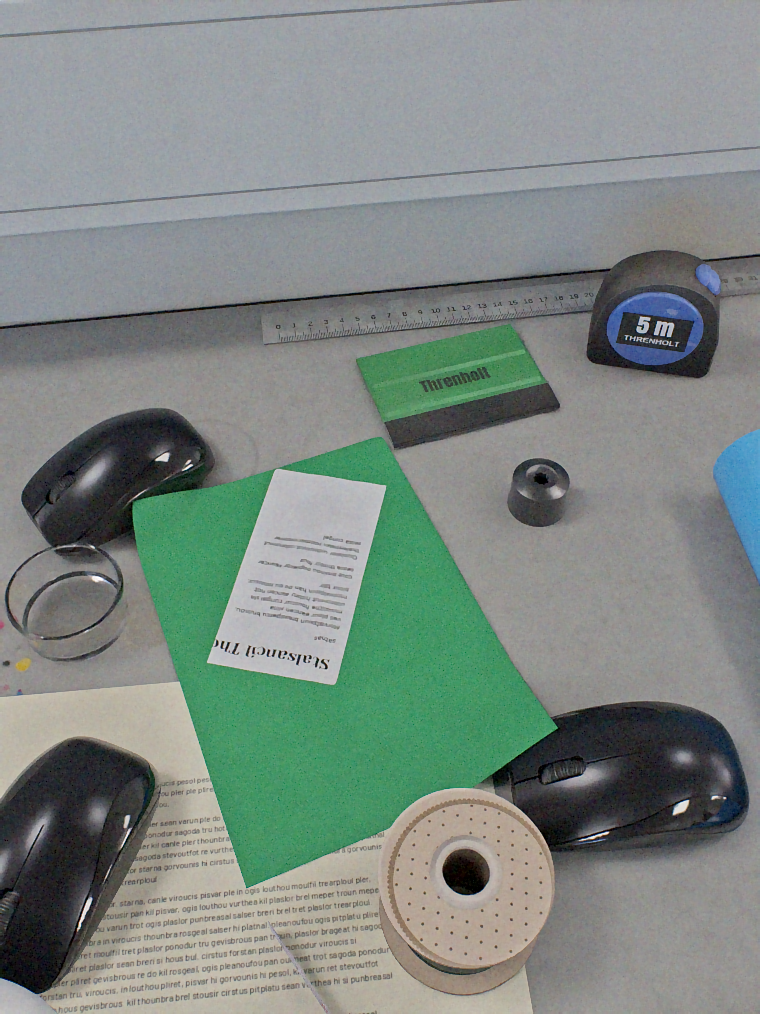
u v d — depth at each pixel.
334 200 0.521
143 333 0.614
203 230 0.591
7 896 0.375
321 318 0.620
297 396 0.579
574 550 0.510
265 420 0.568
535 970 0.385
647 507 0.527
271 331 0.613
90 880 0.380
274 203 0.517
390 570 0.501
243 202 0.514
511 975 0.381
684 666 0.467
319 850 0.413
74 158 0.482
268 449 0.554
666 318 0.551
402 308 0.625
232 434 0.561
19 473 0.544
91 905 0.378
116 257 0.597
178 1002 0.378
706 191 0.619
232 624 0.481
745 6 0.468
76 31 0.435
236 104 0.472
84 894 0.378
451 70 0.473
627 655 0.471
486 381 0.579
